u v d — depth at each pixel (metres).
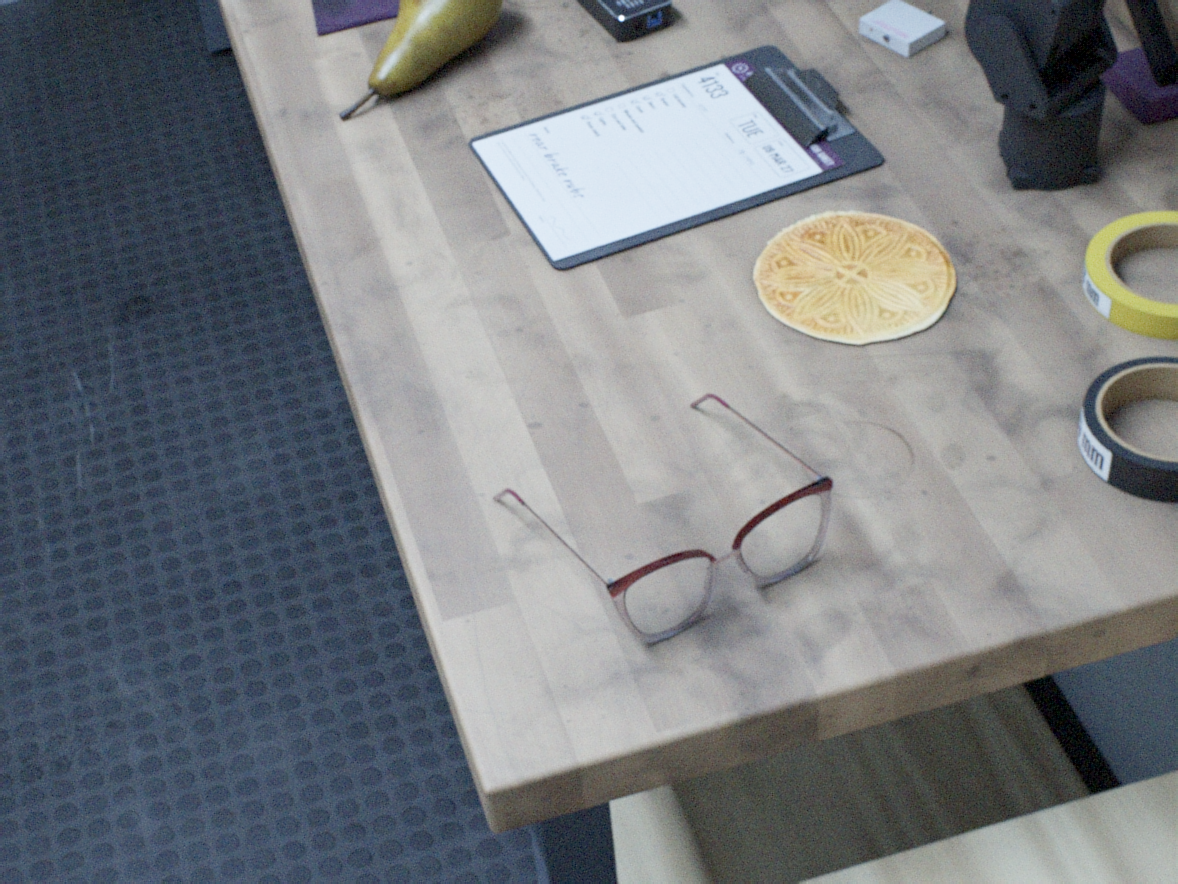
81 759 2.135
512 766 0.952
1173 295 1.144
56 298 2.741
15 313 2.727
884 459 1.074
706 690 0.972
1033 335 1.133
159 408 2.545
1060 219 1.206
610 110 1.341
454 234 1.266
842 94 1.330
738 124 1.312
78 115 3.079
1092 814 1.033
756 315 1.174
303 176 1.333
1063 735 1.869
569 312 1.196
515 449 1.113
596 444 1.109
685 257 1.222
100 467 2.475
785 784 1.765
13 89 3.157
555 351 1.171
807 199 1.250
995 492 1.046
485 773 0.951
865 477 1.066
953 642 0.976
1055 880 1.007
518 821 0.966
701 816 1.750
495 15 1.401
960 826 1.712
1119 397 1.076
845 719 0.980
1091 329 1.131
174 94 3.091
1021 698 1.804
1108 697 1.738
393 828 2.021
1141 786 1.042
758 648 0.987
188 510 2.400
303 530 2.352
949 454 1.071
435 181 1.311
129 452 2.490
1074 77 1.197
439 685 2.153
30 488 2.462
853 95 1.328
